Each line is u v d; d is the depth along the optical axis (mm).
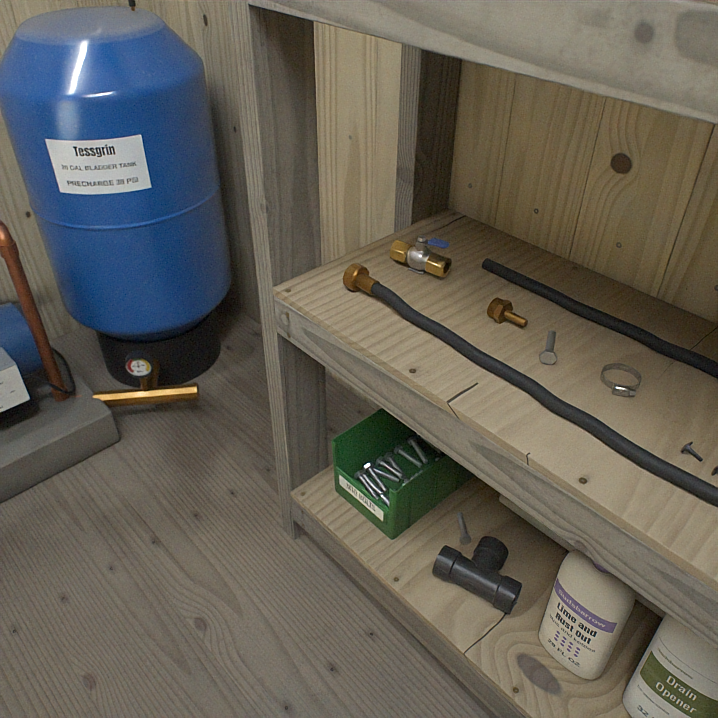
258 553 1227
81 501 1322
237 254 1718
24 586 1173
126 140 1182
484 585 973
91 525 1277
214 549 1234
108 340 1528
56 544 1243
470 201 1053
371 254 971
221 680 1043
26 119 1164
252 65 727
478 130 984
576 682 901
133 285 1354
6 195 1497
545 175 930
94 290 1364
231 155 1535
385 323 835
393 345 799
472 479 1183
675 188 802
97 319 1414
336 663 1065
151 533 1262
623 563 621
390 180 1171
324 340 857
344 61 1132
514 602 990
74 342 1735
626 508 606
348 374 848
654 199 828
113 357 1558
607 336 813
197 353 1589
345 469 1152
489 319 841
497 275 920
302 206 871
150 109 1177
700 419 698
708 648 715
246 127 785
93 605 1145
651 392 732
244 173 1525
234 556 1222
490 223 1042
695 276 830
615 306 864
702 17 385
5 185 1485
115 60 1141
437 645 984
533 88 888
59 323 1732
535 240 990
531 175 948
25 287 1249
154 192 1260
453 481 1132
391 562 1049
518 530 1096
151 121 1188
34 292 1647
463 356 782
